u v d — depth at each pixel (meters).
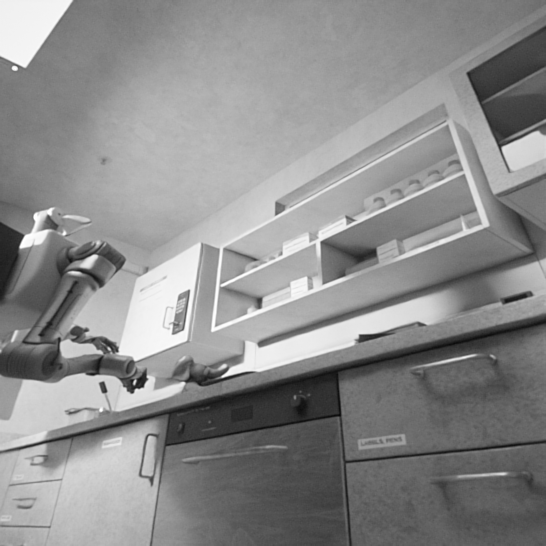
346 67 2.201
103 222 3.332
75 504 1.545
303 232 2.248
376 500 0.832
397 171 1.862
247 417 1.159
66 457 1.743
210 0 1.931
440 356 0.872
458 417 0.799
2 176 2.913
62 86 2.316
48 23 2.017
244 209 2.922
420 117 2.158
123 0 1.934
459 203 1.644
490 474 0.689
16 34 2.063
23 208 3.198
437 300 1.629
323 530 0.877
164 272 2.585
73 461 1.690
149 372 2.513
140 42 2.102
